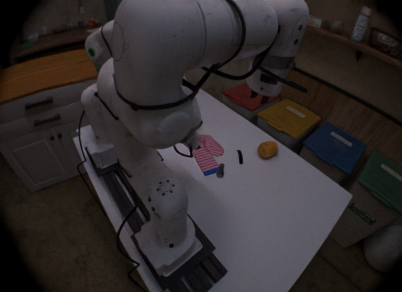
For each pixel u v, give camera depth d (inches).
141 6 5.44
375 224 40.35
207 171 31.03
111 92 9.02
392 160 46.17
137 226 22.76
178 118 8.17
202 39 6.72
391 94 41.20
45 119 43.55
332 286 43.36
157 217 13.64
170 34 5.89
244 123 41.83
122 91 7.18
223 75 9.82
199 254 20.74
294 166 34.04
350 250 50.33
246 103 57.35
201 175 30.77
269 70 12.55
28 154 46.67
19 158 45.64
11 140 41.85
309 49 52.23
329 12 44.12
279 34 10.74
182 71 7.34
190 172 30.99
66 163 55.30
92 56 17.11
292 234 25.05
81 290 38.27
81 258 43.31
